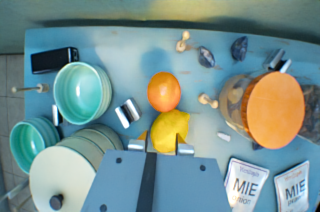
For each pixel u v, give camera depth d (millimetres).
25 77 416
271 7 276
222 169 403
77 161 245
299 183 372
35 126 346
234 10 312
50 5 322
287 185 377
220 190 142
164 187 144
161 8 334
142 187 132
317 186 392
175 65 391
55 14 375
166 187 144
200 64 388
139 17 391
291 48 371
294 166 392
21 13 353
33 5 315
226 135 385
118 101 406
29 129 405
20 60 1163
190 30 383
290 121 238
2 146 1234
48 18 401
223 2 285
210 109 394
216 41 381
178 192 140
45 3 310
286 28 364
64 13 371
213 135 398
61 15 383
